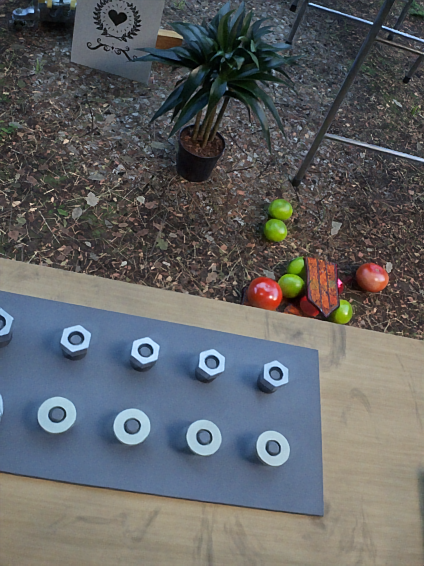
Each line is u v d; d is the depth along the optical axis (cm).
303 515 33.8
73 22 174.2
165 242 137.8
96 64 166.9
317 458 35.6
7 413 32.3
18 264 38.4
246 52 124.3
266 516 33.2
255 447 33.8
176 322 39.0
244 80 128.0
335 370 40.1
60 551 29.3
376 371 41.0
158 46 172.7
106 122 156.1
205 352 35.8
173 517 31.9
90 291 38.7
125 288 39.5
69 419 31.7
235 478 33.6
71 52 164.7
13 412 32.5
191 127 147.9
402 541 34.3
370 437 37.9
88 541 30.0
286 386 38.0
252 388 37.2
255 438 35.3
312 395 38.1
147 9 151.4
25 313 36.1
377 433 38.2
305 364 39.3
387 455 37.4
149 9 151.3
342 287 137.9
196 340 38.2
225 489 33.1
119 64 165.9
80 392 34.1
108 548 30.1
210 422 33.7
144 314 38.7
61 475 31.2
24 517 29.8
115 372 35.4
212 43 125.2
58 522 30.2
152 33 156.8
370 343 42.3
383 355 42.0
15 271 38.1
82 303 38.0
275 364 36.6
